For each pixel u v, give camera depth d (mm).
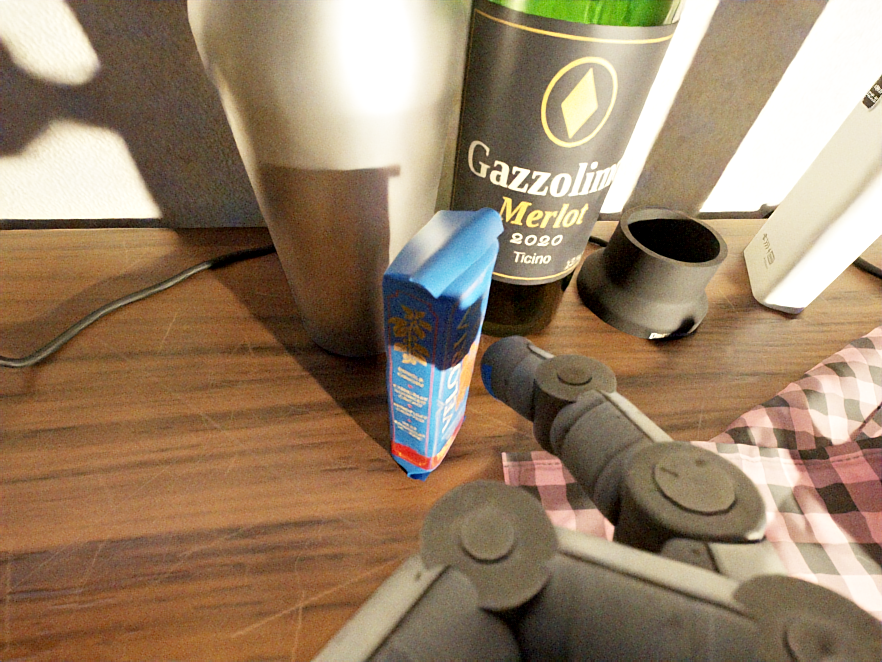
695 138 310
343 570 154
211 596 146
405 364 125
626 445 77
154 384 200
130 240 270
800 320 270
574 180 163
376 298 186
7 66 221
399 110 124
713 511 62
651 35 131
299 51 107
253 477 175
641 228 267
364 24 106
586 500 171
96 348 212
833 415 209
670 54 264
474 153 170
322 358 219
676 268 221
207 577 149
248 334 226
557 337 243
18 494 163
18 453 173
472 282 106
